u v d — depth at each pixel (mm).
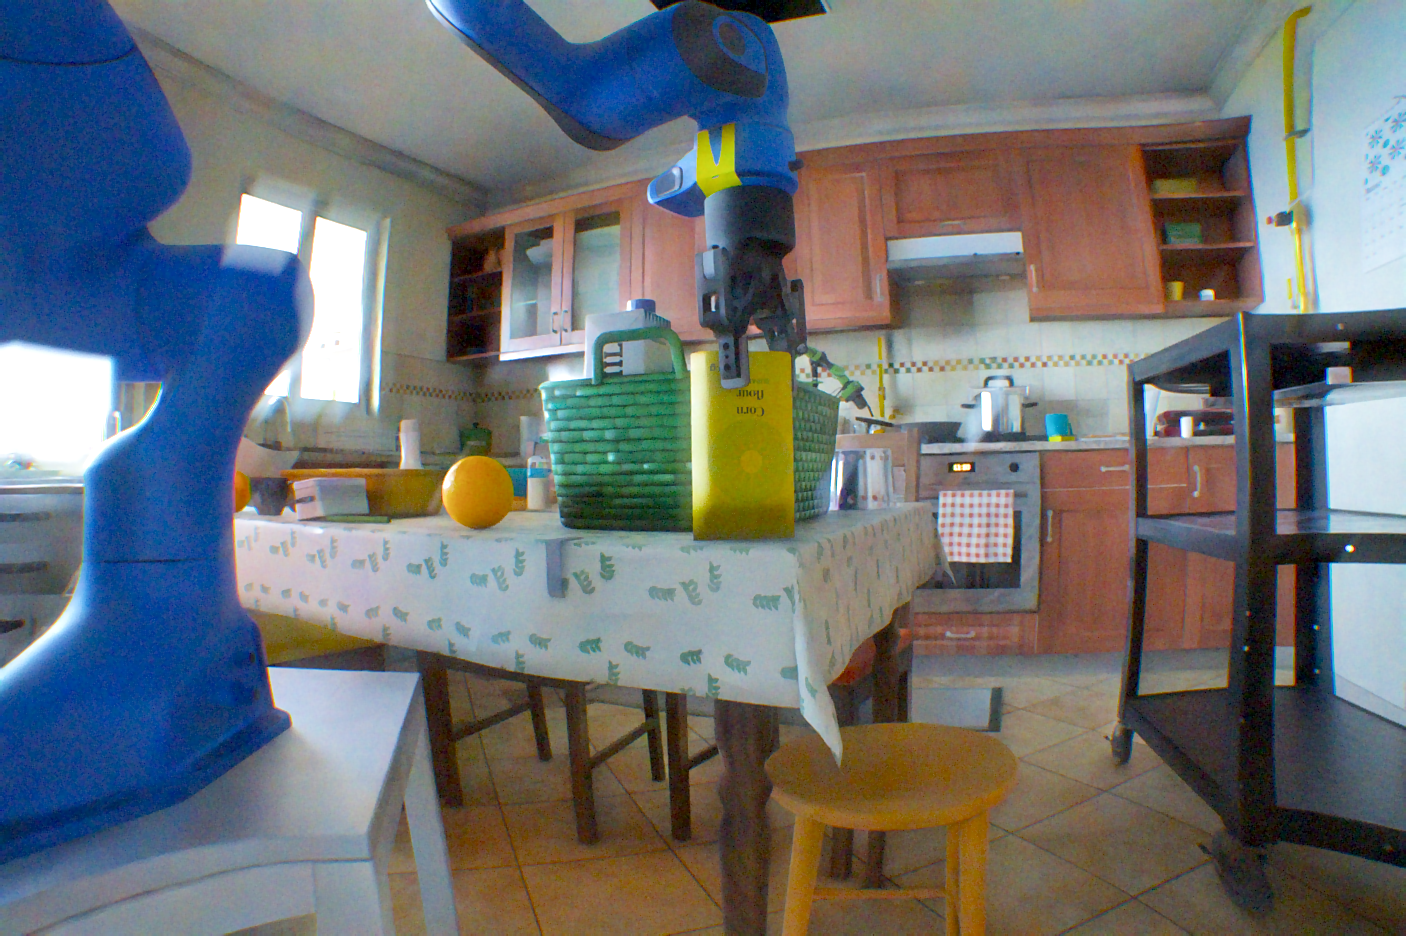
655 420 715
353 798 382
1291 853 1191
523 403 4181
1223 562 2299
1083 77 2769
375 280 3624
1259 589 1013
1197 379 1640
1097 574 2500
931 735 925
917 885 1215
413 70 2696
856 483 1077
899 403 3380
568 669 598
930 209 3022
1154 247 2638
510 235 3870
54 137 334
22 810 340
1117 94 2874
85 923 303
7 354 426
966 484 2730
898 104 3247
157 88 370
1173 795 1424
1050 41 2520
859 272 3140
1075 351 3068
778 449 599
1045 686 2469
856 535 720
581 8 2405
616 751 1607
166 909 310
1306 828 990
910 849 1374
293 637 1342
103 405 2244
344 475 926
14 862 323
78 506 1458
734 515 609
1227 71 2549
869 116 3373
